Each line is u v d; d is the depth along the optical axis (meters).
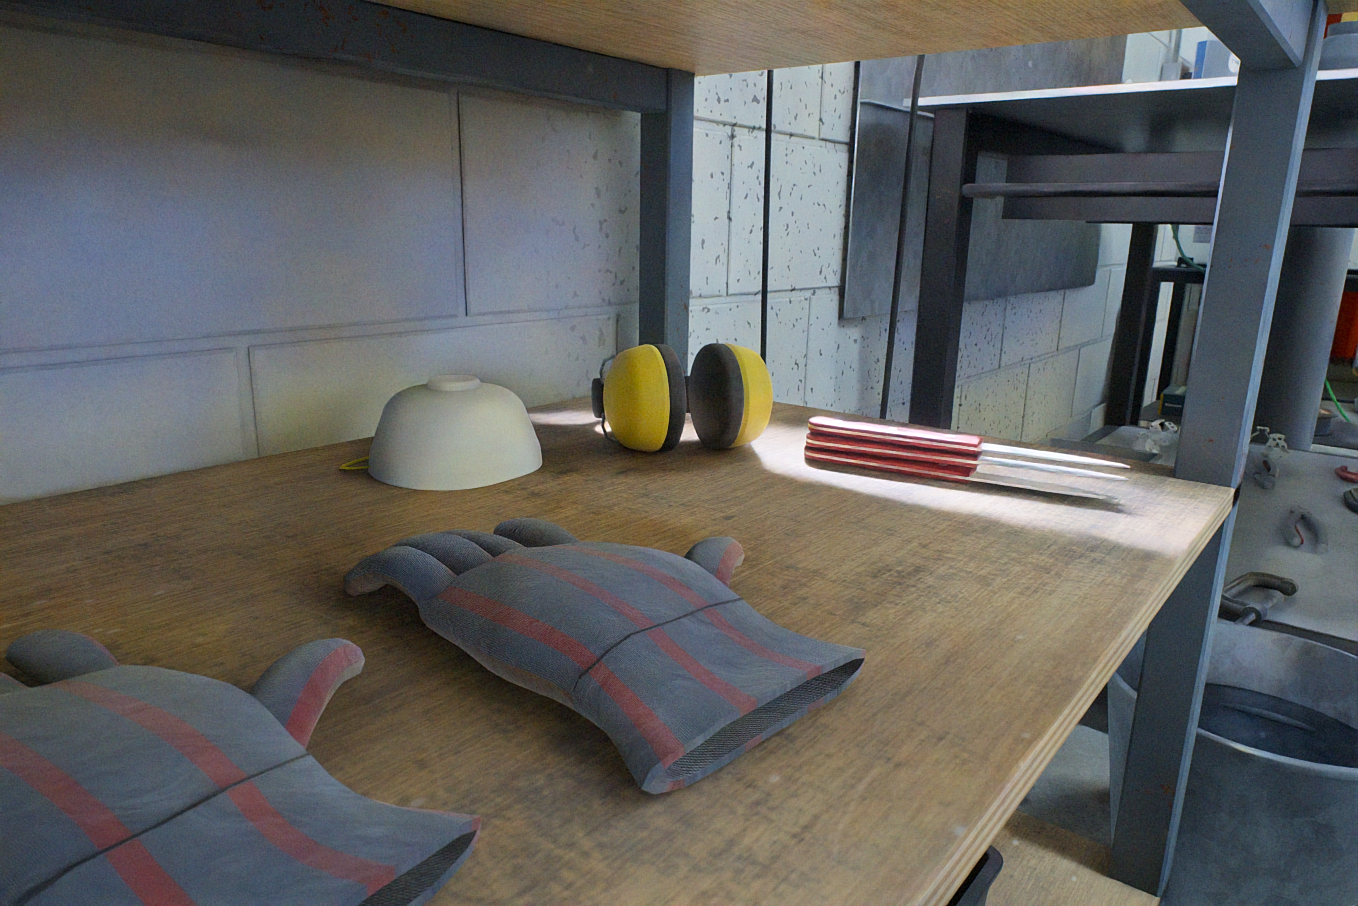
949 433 0.783
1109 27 0.652
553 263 0.886
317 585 0.431
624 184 0.944
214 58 0.614
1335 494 1.706
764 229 0.905
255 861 0.216
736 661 0.322
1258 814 0.783
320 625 0.389
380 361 0.754
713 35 0.713
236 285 0.651
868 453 0.656
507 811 0.270
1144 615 0.435
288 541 0.487
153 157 0.595
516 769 0.291
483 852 0.252
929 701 0.338
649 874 0.245
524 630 0.329
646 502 0.570
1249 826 0.791
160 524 0.509
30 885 0.198
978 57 1.541
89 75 0.559
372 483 0.596
